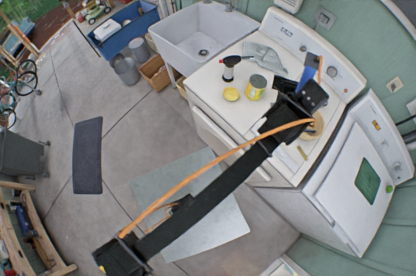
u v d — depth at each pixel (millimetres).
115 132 1658
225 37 1162
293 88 390
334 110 707
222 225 701
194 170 763
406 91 389
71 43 2157
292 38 727
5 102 1492
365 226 528
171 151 1603
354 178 596
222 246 1380
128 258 181
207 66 763
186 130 1652
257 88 618
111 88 1800
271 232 1401
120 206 1470
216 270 1314
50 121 1726
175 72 1678
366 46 484
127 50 1956
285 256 1265
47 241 1104
